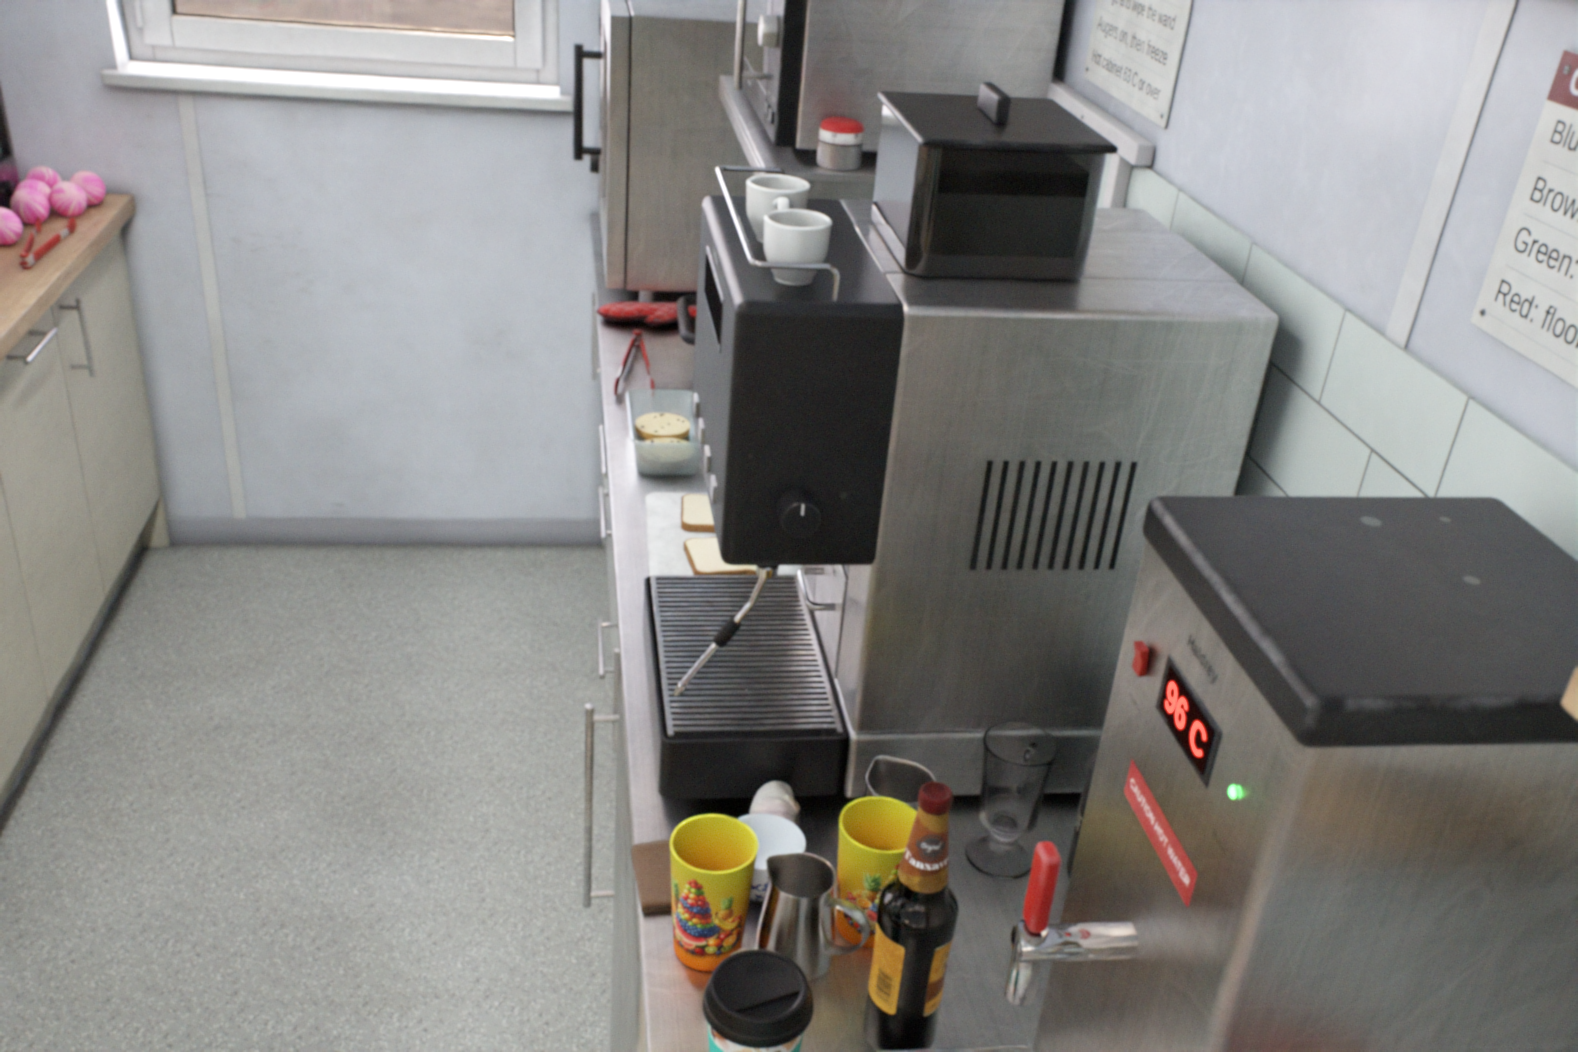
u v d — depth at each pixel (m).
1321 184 1.350
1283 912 0.856
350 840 2.804
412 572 3.711
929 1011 1.233
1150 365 1.343
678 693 1.484
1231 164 1.528
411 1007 2.451
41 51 3.151
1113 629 1.488
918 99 1.439
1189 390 1.362
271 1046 2.361
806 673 1.615
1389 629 0.853
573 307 3.581
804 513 1.338
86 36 3.148
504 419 3.703
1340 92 1.320
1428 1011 0.915
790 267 1.263
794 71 1.965
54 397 2.904
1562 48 1.038
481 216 3.442
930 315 1.290
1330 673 0.805
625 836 1.690
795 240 1.280
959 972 1.360
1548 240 1.041
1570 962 0.909
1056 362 1.329
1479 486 1.111
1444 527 0.979
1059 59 2.049
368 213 3.404
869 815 1.385
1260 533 0.952
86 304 3.102
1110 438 1.376
